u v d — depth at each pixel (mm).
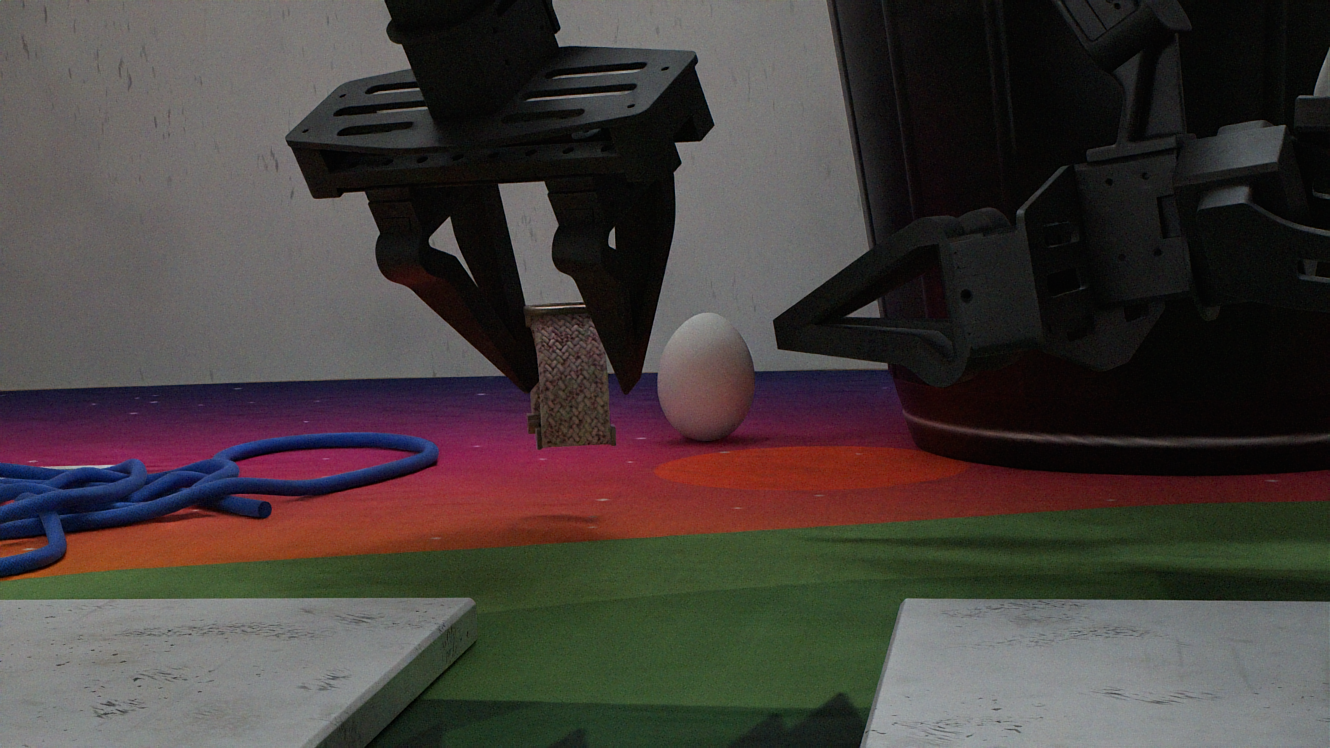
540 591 780
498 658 687
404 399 1338
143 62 1447
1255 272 730
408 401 1327
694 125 795
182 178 1458
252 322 1471
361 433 1148
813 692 628
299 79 1428
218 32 1432
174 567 861
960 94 938
